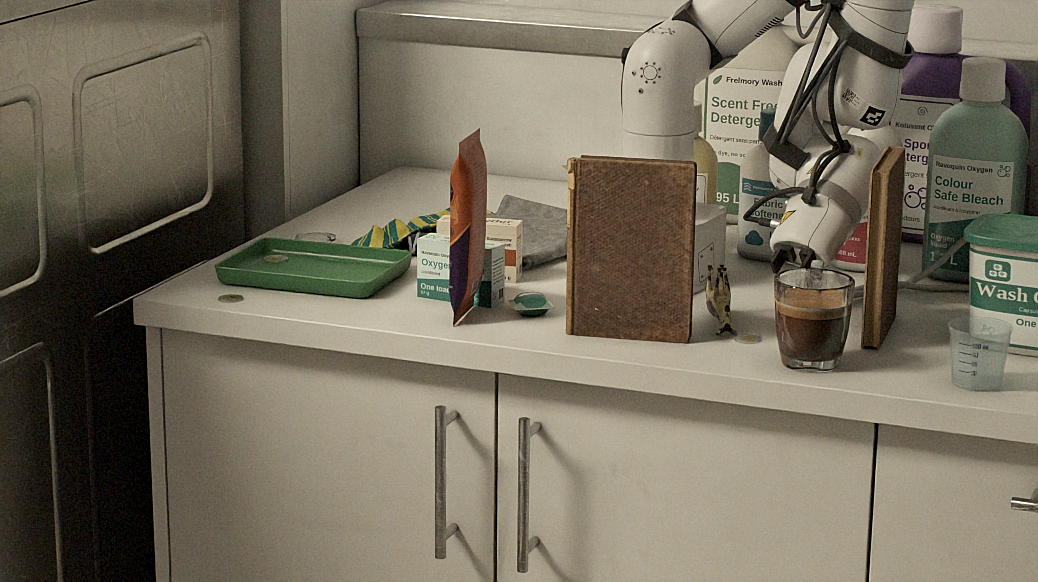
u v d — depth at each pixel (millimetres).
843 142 2336
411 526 2357
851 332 2290
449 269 2288
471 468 2311
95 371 2532
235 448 2414
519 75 2920
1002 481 2102
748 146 2679
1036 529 2101
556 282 2461
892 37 2293
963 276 2466
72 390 2490
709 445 2204
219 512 2444
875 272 2212
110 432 2579
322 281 2390
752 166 2527
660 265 2229
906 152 2614
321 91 2911
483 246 2321
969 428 2074
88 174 2471
